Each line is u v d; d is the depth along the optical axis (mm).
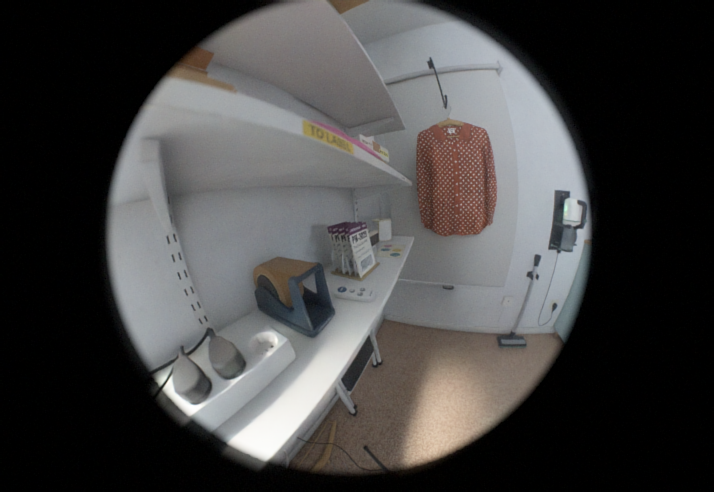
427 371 699
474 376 550
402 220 995
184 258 183
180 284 166
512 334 646
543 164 459
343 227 412
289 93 346
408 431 373
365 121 573
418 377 675
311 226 483
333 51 203
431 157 713
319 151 143
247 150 102
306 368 163
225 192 249
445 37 471
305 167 201
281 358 155
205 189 187
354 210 721
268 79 253
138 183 68
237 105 56
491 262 742
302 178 285
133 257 105
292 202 411
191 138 56
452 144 642
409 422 419
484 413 319
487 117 556
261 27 110
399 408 509
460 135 606
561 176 400
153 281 131
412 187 911
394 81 733
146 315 110
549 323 522
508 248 669
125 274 91
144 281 117
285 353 162
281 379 142
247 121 64
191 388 62
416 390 593
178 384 59
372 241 648
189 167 92
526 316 643
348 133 640
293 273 219
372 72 279
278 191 367
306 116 422
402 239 747
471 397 436
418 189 792
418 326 1114
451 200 733
